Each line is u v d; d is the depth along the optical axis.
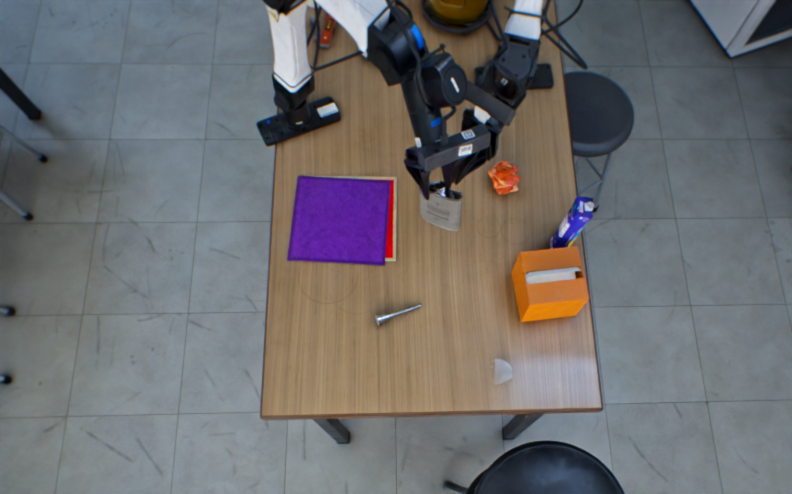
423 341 1.061
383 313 1.074
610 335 1.901
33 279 1.875
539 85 1.227
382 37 0.746
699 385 1.863
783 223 2.051
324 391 1.027
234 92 2.117
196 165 2.022
